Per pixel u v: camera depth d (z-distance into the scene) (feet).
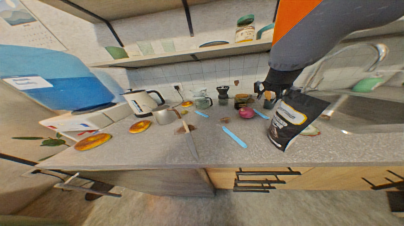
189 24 1.468
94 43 1.686
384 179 1.240
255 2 1.310
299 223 1.649
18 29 1.571
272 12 1.369
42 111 2.745
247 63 1.810
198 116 1.535
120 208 2.108
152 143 1.009
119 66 1.557
